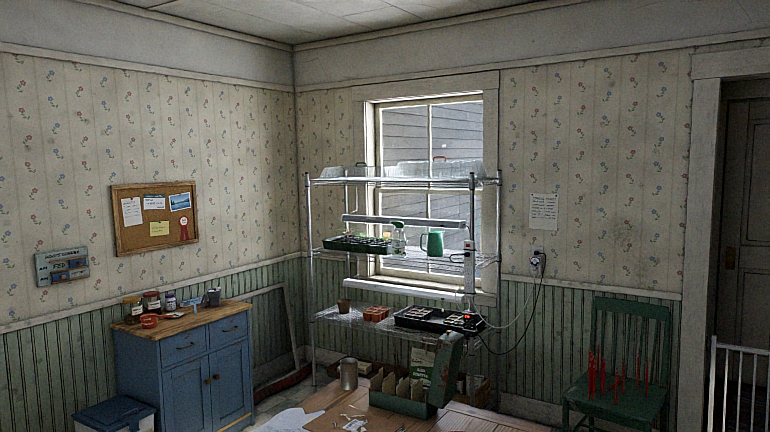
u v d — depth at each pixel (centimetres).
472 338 290.4
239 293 370.0
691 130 266.0
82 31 272.8
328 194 401.8
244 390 323.7
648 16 272.4
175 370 280.9
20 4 249.0
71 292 273.9
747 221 366.7
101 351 288.2
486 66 320.1
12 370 252.4
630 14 276.8
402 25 348.5
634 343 293.2
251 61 370.4
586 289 302.6
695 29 262.2
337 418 188.4
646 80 276.0
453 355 179.6
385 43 359.3
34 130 255.9
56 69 263.0
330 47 385.0
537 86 306.6
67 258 269.7
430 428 181.6
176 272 326.4
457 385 329.4
